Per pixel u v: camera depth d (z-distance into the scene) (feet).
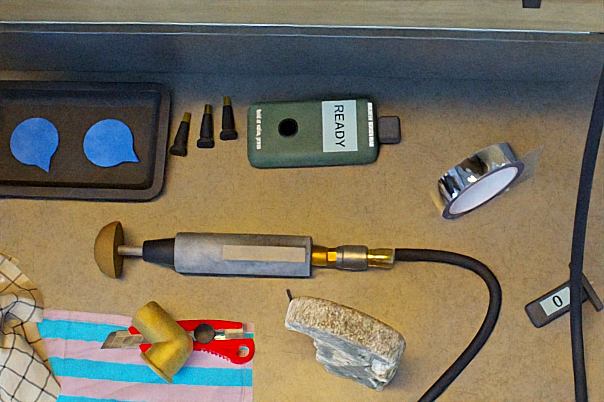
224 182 4.589
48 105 4.699
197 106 4.698
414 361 4.343
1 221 4.547
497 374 4.322
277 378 4.329
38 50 4.592
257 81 4.730
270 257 4.306
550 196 4.550
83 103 4.696
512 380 4.313
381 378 4.070
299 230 4.520
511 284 4.436
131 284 4.456
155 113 4.673
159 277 4.464
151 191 4.511
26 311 4.366
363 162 4.564
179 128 4.633
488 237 4.499
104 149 4.616
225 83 4.730
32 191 4.517
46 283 4.461
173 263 4.374
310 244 4.356
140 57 4.627
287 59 4.609
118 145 4.620
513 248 4.483
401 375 4.326
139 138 4.645
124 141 4.626
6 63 4.703
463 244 4.491
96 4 4.334
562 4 4.234
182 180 4.594
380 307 4.414
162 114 4.617
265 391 4.313
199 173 4.603
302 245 4.351
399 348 3.803
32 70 4.756
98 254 4.327
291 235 4.404
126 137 4.631
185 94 4.716
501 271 4.453
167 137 4.592
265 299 4.430
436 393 4.265
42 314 4.407
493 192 4.505
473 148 4.621
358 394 4.305
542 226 4.510
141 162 4.611
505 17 4.337
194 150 4.635
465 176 4.247
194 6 4.332
